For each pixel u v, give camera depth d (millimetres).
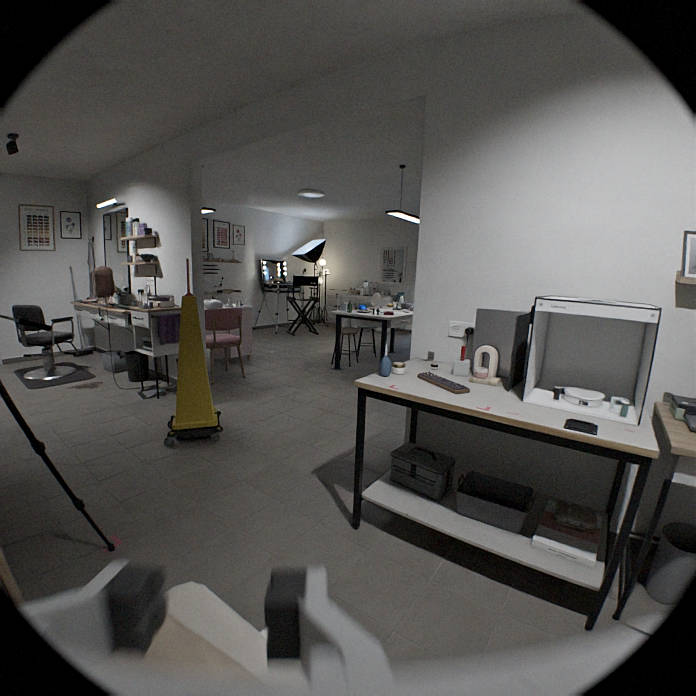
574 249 1556
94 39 1600
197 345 2518
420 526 1775
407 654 1102
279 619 79
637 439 1036
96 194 4605
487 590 1369
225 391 3703
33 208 4301
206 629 492
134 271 4118
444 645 1133
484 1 1398
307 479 2166
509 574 1450
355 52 1921
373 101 2029
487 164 1722
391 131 3117
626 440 1031
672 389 1392
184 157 3224
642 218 1375
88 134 3036
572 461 1678
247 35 1752
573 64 1410
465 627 1202
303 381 4138
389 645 1137
